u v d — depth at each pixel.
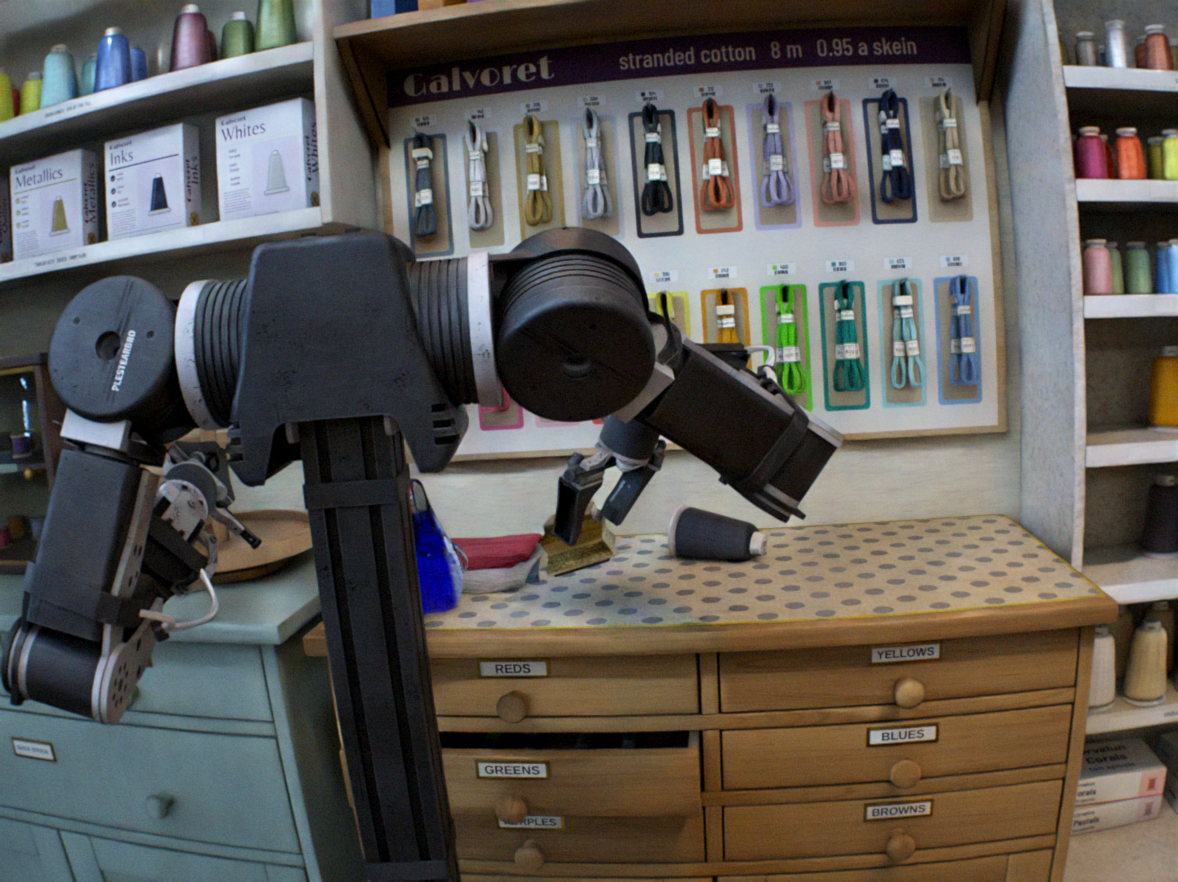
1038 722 0.886
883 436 1.240
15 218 1.265
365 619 0.604
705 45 1.194
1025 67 1.049
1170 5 1.102
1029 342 1.167
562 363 0.580
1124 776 1.118
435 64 1.243
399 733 0.624
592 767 0.900
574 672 0.940
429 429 0.565
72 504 0.549
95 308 0.559
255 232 1.154
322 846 1.016
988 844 0.913
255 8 1.275
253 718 0.977
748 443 0.662
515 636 0.927
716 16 1.141
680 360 0.632
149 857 1.036
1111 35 0.964
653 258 1.245
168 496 0.741
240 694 0.975
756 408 0.654
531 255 0.590
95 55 1.262
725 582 1.050
